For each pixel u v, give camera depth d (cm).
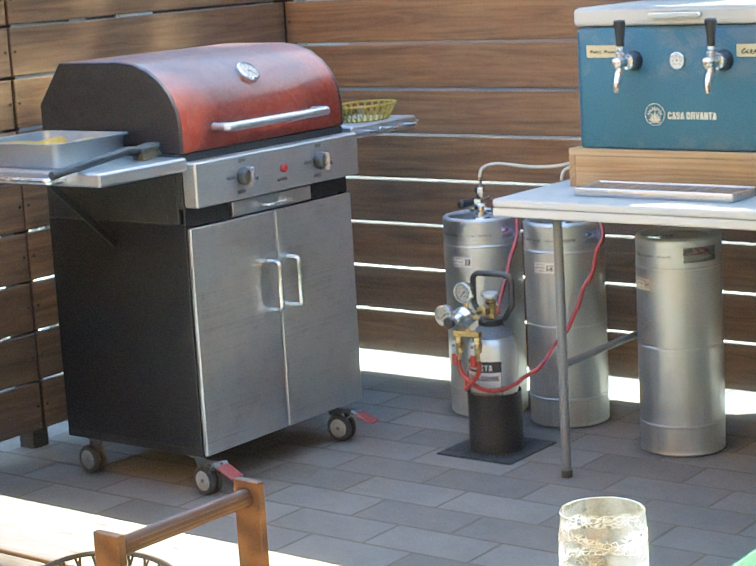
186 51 488.8
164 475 489.1
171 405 466.2
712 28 428.4
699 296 469.5
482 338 485.8
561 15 533.0
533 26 539.5
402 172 579.1
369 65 579.3
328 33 587.0
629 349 539.8
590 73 459.5
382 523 437.8
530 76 543.4
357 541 425.7
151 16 546.9
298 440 516.5
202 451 462.4
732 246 512.9
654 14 443.0
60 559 179.7
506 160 554.2
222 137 460.0
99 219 469.9
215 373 462.0
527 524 430.7
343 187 501.7
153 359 467.1
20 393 514.6
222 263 461.4
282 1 598.6
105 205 467.5
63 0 517.7
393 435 516.0
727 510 432.4
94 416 484.9
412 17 565.7
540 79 541.5
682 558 401.0
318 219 491.5
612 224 535.5
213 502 150.6
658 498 444.5
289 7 594.9
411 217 580.2
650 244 470.4
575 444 496.2
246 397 472.4
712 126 441.4
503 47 547.3
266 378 478.4
